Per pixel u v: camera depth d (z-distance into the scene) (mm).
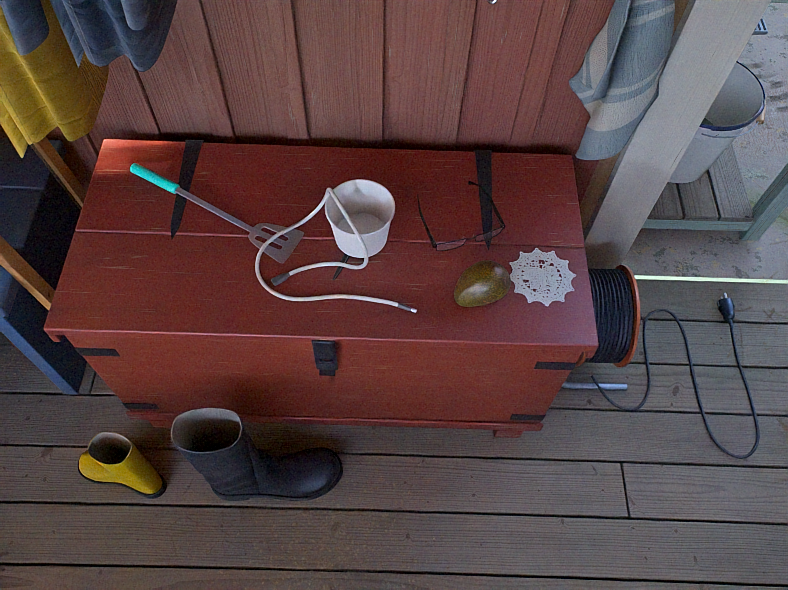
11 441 1513
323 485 1443
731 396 1605
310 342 1139
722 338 1682
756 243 1829
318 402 1402
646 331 1687
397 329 1133
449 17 1112
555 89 1251
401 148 1393
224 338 1132
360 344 1167
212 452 1167
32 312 1359
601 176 1441
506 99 1274
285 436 1531
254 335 1123
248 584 1376
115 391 1374
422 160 1320
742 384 1622
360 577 1387
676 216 1753
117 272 1176
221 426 1278
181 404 1428
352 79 1241
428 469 1501
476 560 1409
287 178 1290
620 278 1474
